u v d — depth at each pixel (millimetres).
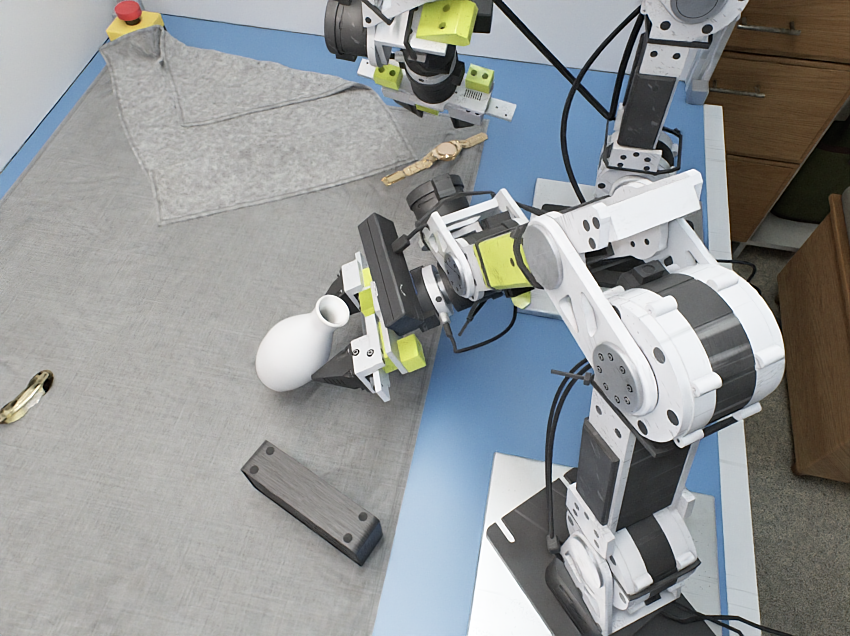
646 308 314
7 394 750
